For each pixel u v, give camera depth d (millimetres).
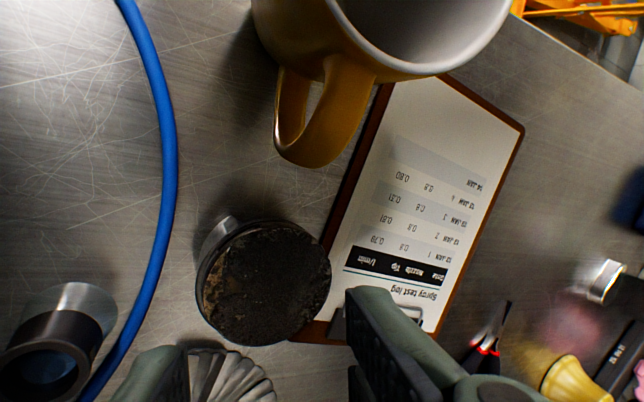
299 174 208
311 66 124
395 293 264
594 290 403
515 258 329
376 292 87
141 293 179
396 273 259
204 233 192
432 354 59
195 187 183
